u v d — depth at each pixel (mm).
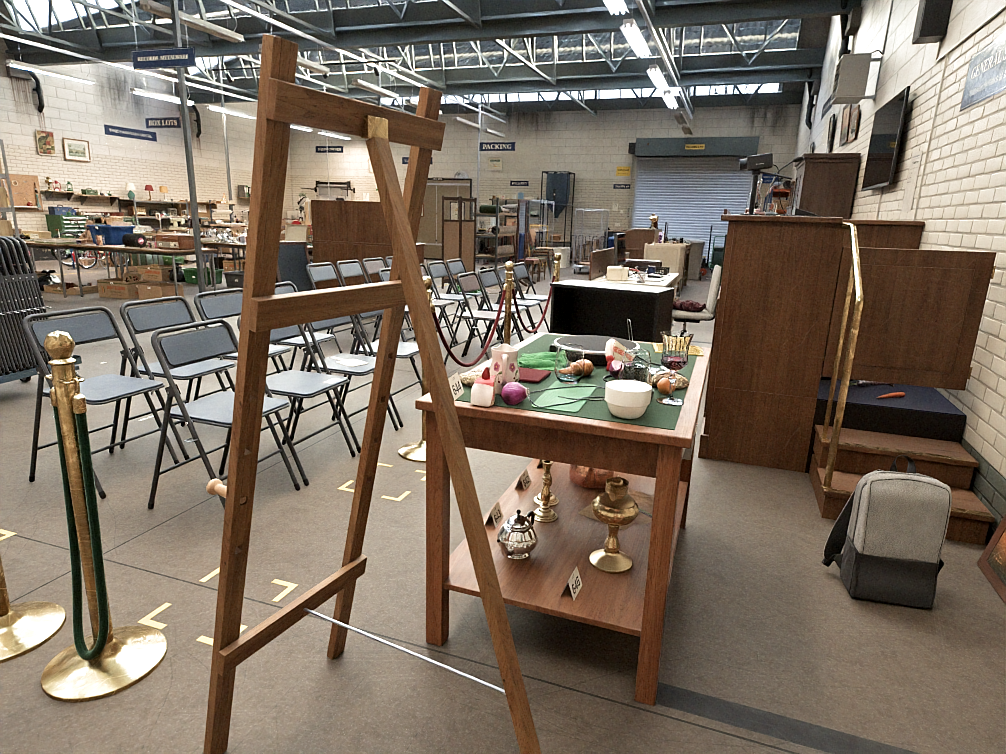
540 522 2300
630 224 18409
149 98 16499
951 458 2898
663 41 10248
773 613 2177
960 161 3668
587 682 1826
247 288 1116
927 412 3146
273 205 1084
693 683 1837
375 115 1192
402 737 1618
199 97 17292
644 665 1725
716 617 2144
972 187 3427
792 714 1736
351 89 15714
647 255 10075
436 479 1819
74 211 14833
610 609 1803
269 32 11118
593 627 2070
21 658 1864
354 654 1912
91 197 15335
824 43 12032
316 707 1707
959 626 2145
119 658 1819
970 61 3710
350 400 4452
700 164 17350
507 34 9821
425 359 1233
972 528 2694
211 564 2369
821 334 3227
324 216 8287
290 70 1018
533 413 1669
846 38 8688
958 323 3014
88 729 1620
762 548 2607
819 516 2909
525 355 2266
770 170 16859
